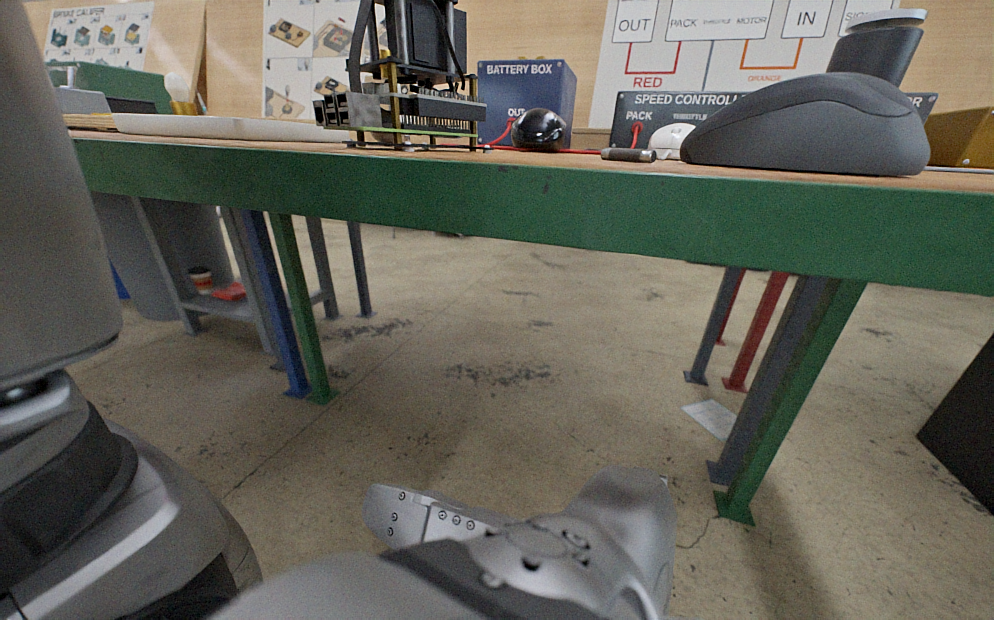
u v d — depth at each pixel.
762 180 0.134
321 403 1.346
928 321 2.312
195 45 0.861
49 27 1.008
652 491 0.147
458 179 0.169
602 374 1.610
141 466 0.166
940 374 1.731
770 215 0.137
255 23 0.820
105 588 0.129
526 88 0.510
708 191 0.140
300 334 1.247
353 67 0.212
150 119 0.296
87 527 0.138
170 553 0.147
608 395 1.474
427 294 2.366
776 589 0.838
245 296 1.767
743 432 1.025
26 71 0.081
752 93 0.168
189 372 1.495
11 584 0.120
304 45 0.792
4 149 0.077
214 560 0.170
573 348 1.808
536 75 0.500
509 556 0.079
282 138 0.309
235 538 0.323
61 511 0.133
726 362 1.748
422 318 2.042
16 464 0.121
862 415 1.426
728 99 0.455
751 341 1.454
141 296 1.813
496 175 0.163
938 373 1.739
